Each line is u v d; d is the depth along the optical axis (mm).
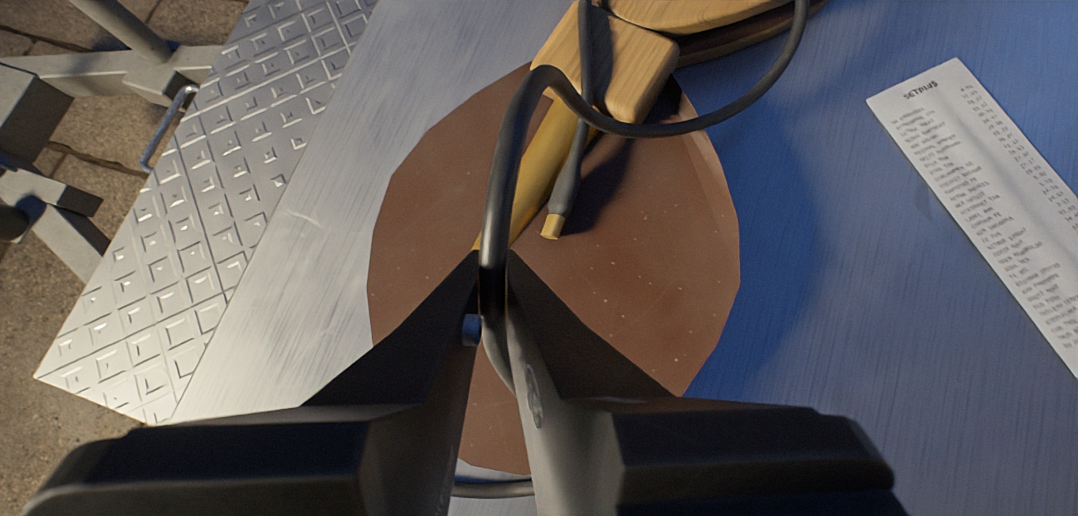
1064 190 257
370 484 50
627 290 234
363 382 75
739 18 259
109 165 1465
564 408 72
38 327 1348
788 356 246
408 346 84
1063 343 238
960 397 236
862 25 289
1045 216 254
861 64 283
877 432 235
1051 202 255
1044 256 249
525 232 246
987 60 279
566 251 242
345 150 291
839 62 284
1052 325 241
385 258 244
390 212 250
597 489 59
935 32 285
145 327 579
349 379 76
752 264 259
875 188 265
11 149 970
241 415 58
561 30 255
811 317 250
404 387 75
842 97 279
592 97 241
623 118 244
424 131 291
